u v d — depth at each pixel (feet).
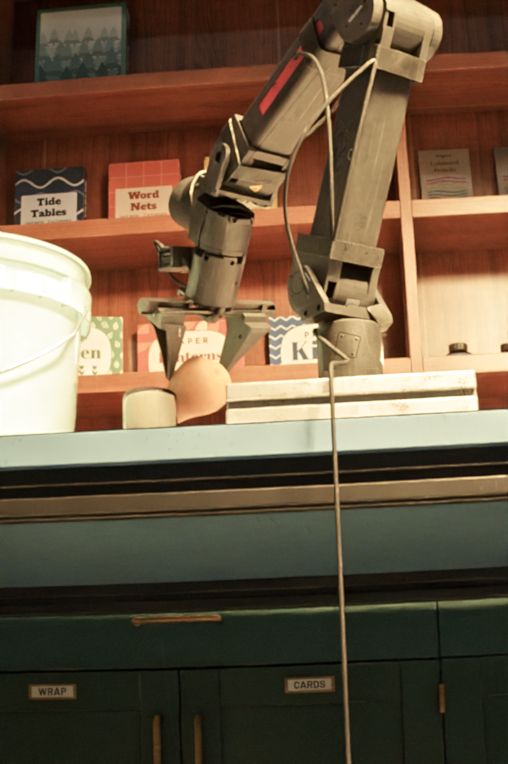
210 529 5.117
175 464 3.964
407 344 8.202
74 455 3.966
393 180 8.834
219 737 6.760
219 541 5.402
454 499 3.946
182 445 3.944
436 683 6.747
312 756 6.719
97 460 3.955
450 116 8.929
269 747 6.748
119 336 8.395
